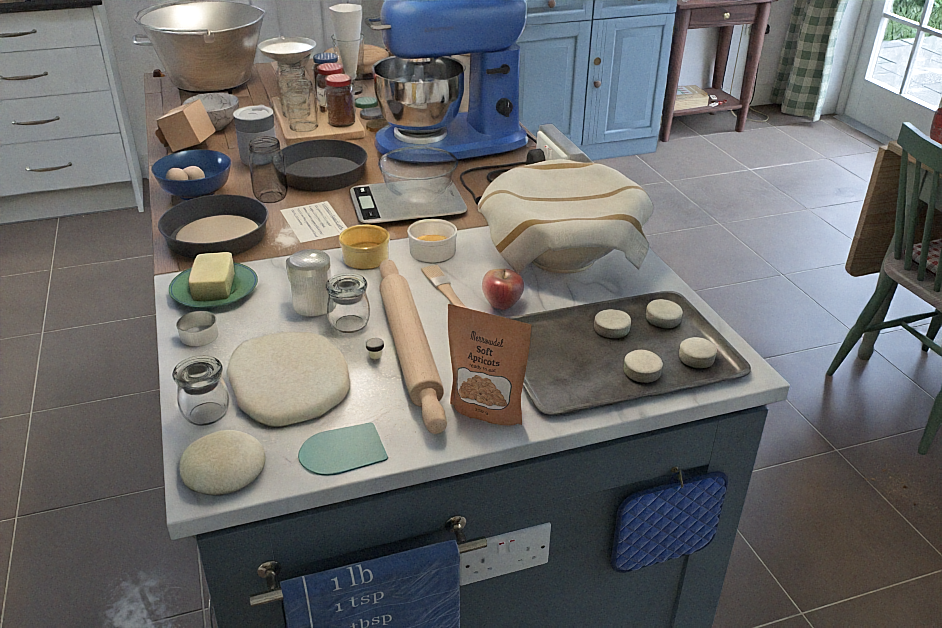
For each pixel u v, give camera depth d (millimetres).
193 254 1581
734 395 1270
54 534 2230
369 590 1146
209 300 1450
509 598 1364
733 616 2037
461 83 1913
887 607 2062
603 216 1453
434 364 1263
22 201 3620
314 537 1144
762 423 1320
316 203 1784
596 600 1443
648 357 1305
